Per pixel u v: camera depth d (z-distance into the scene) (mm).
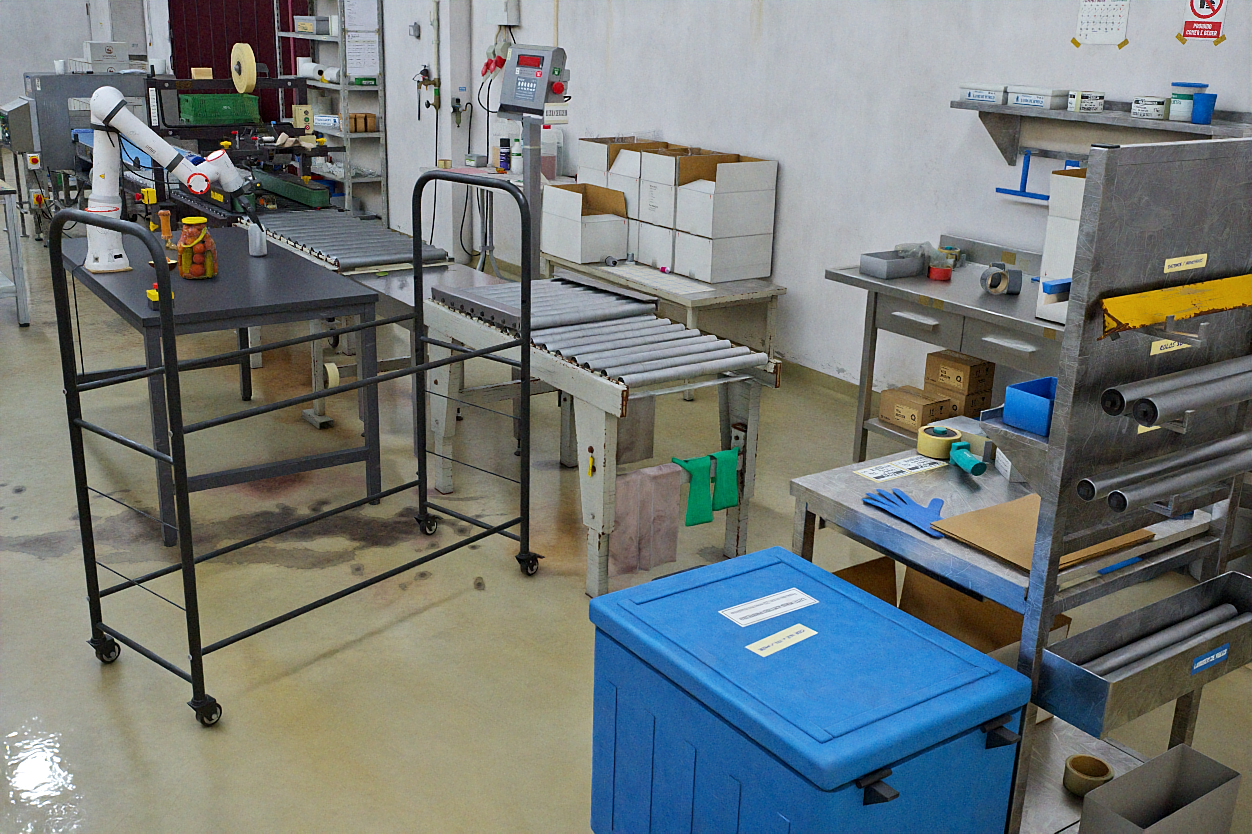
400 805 2885
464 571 4080
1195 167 2169
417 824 2820
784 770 2036
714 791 2211
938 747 2103
